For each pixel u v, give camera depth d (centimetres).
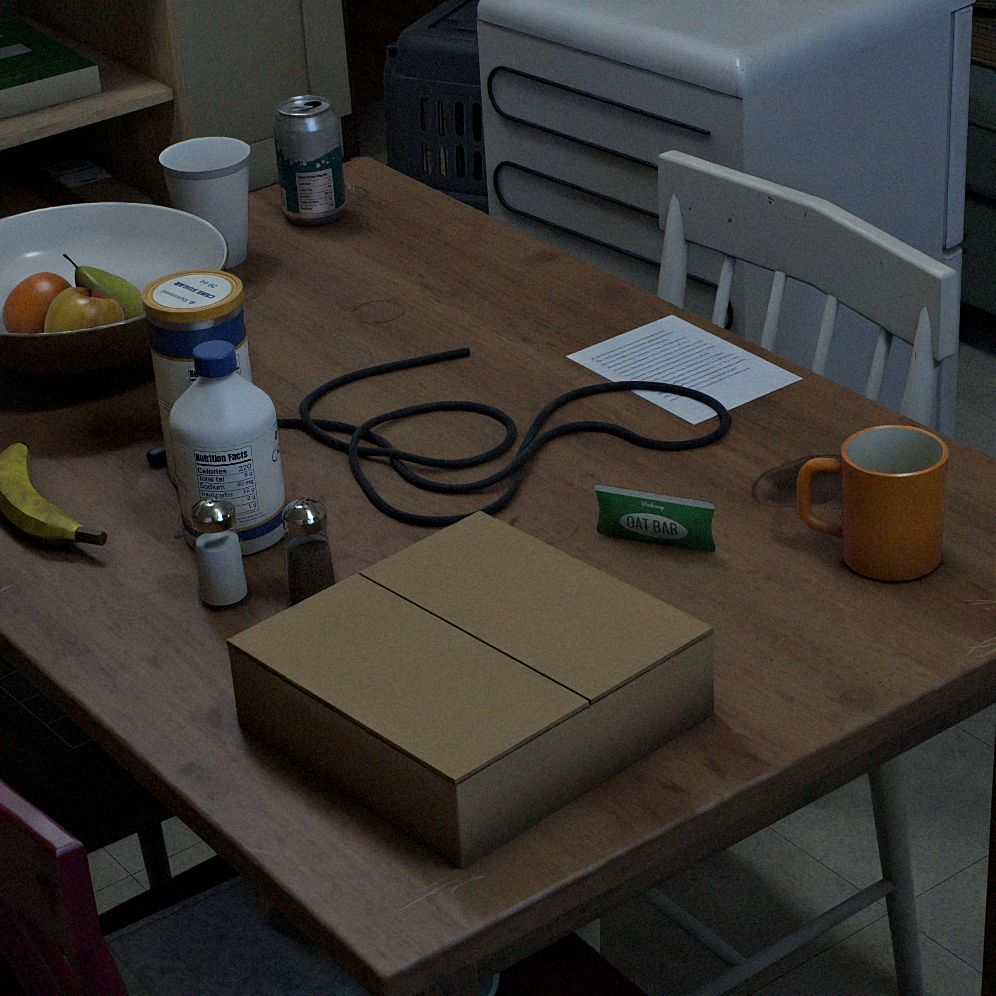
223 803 165.4
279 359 224.0
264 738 171.1
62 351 210.6
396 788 160.0
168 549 195.3
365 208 253.6
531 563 176.3
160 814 216.2
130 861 282.0
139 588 190.3
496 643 167.4
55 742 223.8
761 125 247.7
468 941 152.5
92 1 386.1
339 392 217.5
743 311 256.2
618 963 261.8
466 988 161.1
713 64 246.1
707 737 168.9
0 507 199.7
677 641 166.4
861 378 274.7
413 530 195.7
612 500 191.3
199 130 444.3
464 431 209.8
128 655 182.1
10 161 419.8
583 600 171.6
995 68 363.4
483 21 269.8
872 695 172.1
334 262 242.1
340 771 164.8
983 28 376.1
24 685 232.3
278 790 166.4
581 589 172.9
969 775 287.2
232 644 169.4
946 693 173.7
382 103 489.0
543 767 159.9
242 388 189.7
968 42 267.2
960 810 281.5
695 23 253.4
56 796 217.0
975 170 355.1
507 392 215.7
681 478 200.6
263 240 247.9
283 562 192.5
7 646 185.8
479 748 156.9
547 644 167.0
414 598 173.1
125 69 382.2
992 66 363.4
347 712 161.2
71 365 212.3
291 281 238.8
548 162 270.7
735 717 170.8
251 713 171.2
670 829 160.6
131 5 375.4
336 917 154.3
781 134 250.4
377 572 176.5
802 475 185.5
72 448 211.2
